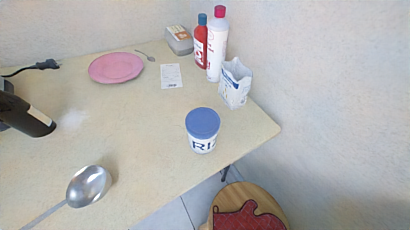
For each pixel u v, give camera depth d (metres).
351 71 0.358
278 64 0.498
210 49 0.547
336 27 0.352
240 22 0.567
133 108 0.562
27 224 0.352
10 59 0.652
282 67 0.490
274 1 0.440
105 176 0.376
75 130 0.505
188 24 0.872
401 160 0.358
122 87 0.620
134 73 0.643
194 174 0.436
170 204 1.063
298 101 0.489
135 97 0.592
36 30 0.628
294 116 0.523
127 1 0.685
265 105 0.618
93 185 0.413
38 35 0.638
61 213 0.384
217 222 0.608
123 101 0.579
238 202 0.673
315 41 0.391
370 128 0.373
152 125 0.524
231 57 0.684
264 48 0.520
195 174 0.436
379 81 0.332
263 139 0.506
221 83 0.562
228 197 0.682
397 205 0.401
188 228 0.994
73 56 0.722
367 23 0.317
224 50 0.552
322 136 0.470
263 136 0.513
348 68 0.360
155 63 0.713
